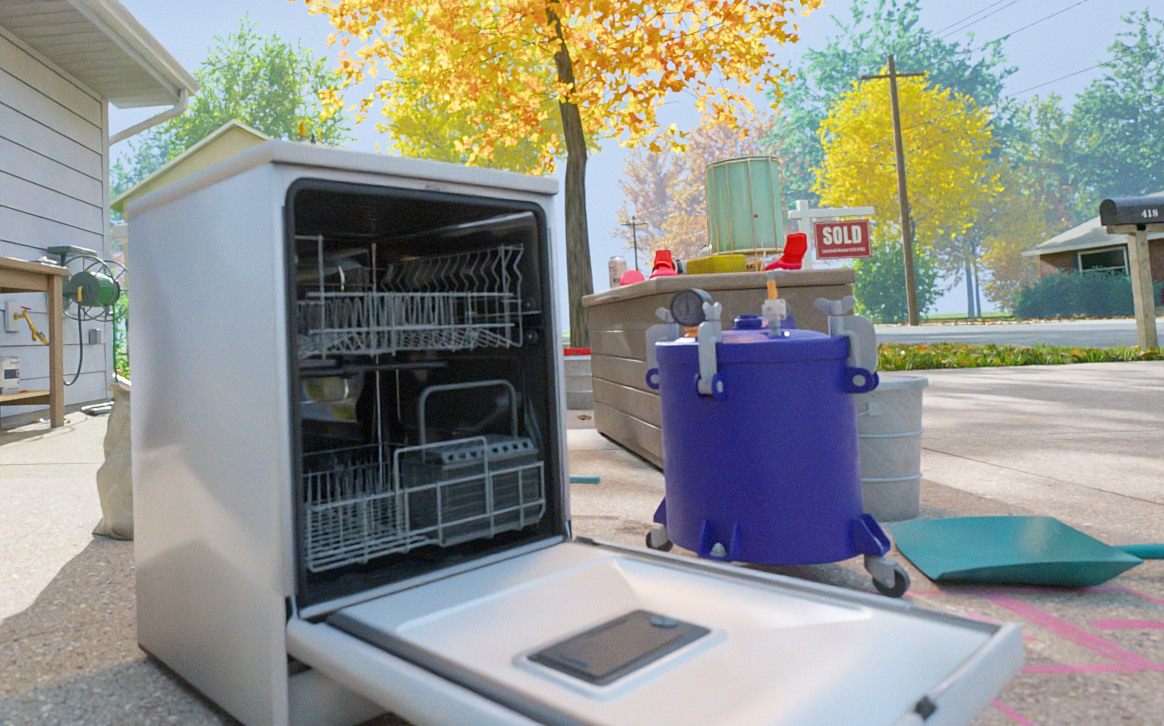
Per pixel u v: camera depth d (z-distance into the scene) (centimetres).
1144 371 474.1
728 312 206.2
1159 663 89.3
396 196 87.1
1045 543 129.3
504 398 107.4
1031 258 4130.0
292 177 79.0
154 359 100.6
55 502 214.7
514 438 99.7
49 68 529.7
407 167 87.2
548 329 100.9
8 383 402.9
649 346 144.8
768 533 115.8
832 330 121.1
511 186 97.5
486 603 76.3
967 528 136.1
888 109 3395.7
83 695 94.0
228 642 83.8
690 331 131.5
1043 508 161.4
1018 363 581.1
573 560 88.0
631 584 79.8
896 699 52.2
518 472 101.2
